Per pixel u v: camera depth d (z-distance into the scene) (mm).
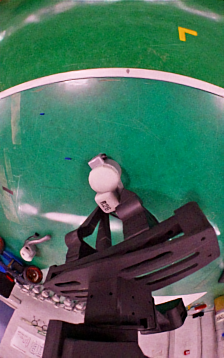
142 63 671
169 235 76
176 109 128
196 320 1338
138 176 170
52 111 147
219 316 269
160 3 344
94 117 145
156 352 994
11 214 249
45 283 93
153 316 68
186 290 309
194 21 386
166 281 80
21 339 877
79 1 378
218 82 616
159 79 117
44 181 194
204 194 167
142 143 151
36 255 311
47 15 447
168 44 565
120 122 144
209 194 165
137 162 162
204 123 129
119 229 213
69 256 110
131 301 65
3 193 225
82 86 130
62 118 150
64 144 164
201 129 132
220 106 115
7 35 501
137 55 646
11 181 206
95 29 561
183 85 115
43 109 146
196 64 597
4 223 274
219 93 107
